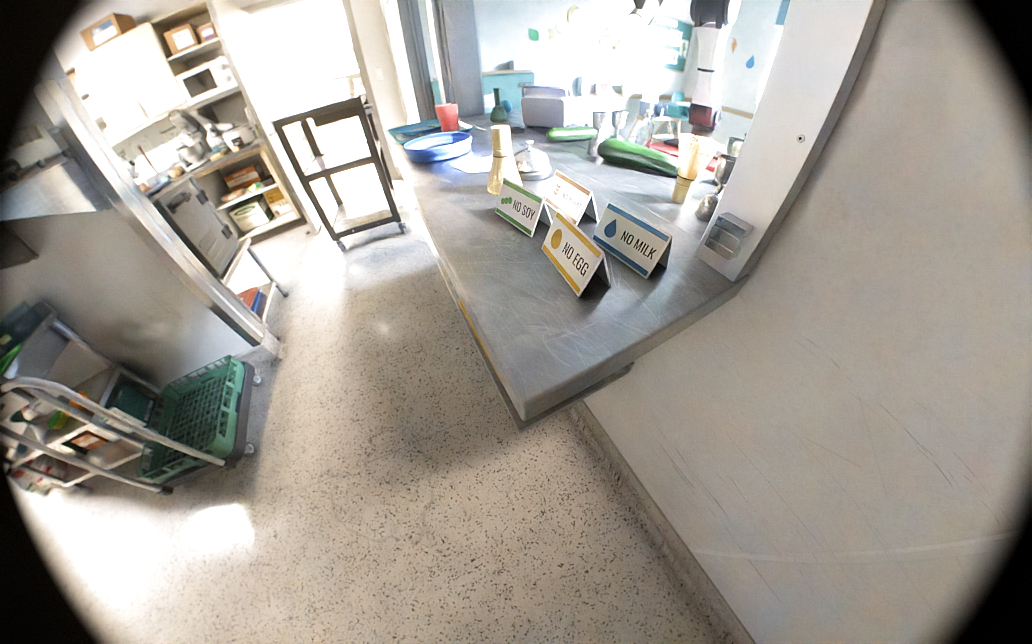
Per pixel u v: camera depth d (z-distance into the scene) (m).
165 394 0.840
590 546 0.742
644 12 0.284
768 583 0.350
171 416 0.830
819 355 0.229
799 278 0.230
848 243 0.176
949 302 0.110
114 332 0.660
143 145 1.365
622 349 0.217
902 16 0.070
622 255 0.295
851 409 0.204
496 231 0.349
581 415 1.019
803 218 0.207
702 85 0.525
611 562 0.703
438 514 0.820
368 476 0.899
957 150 0.079
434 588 0.659
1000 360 0.078
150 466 0.631
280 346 1.310
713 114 0.571
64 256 0.412
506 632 0.576
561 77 2.578
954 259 0.101
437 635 0.563
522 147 0.637
